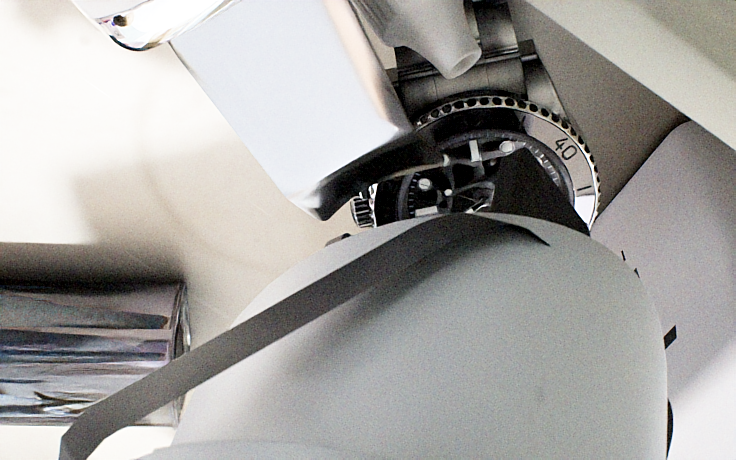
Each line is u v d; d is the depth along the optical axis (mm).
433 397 118
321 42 161
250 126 173
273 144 173
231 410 134
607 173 242
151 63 227
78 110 234
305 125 168
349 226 251
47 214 249
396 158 166
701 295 198
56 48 225
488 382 119
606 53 126
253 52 166
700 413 191
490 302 129
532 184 167
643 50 125
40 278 260
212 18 166
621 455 118
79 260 257
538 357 123
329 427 119
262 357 138
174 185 245
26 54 226
